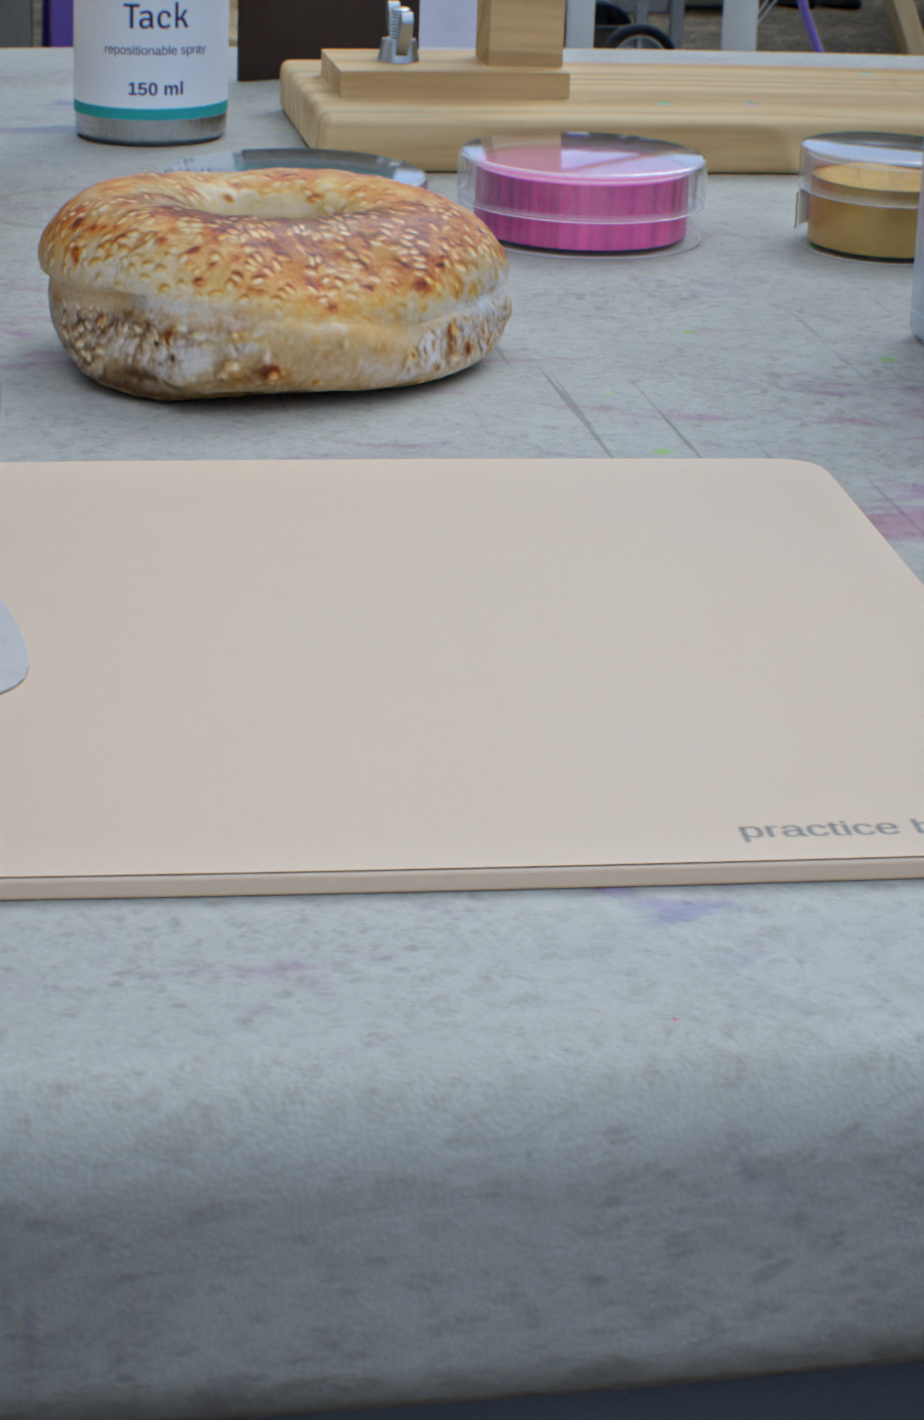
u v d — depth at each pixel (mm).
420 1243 286
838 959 313
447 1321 291
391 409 524
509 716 371
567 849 332
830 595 423
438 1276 288
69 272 523
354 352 518
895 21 2441
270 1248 283
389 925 318
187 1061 286
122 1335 284
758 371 562
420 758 357
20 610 404
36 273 624
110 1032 291
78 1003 297
